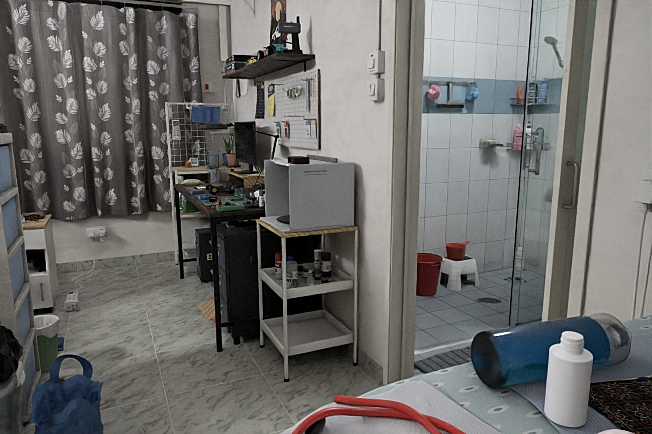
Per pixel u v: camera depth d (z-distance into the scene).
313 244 2.637
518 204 2.607
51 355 2.299
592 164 1.133
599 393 0.500
